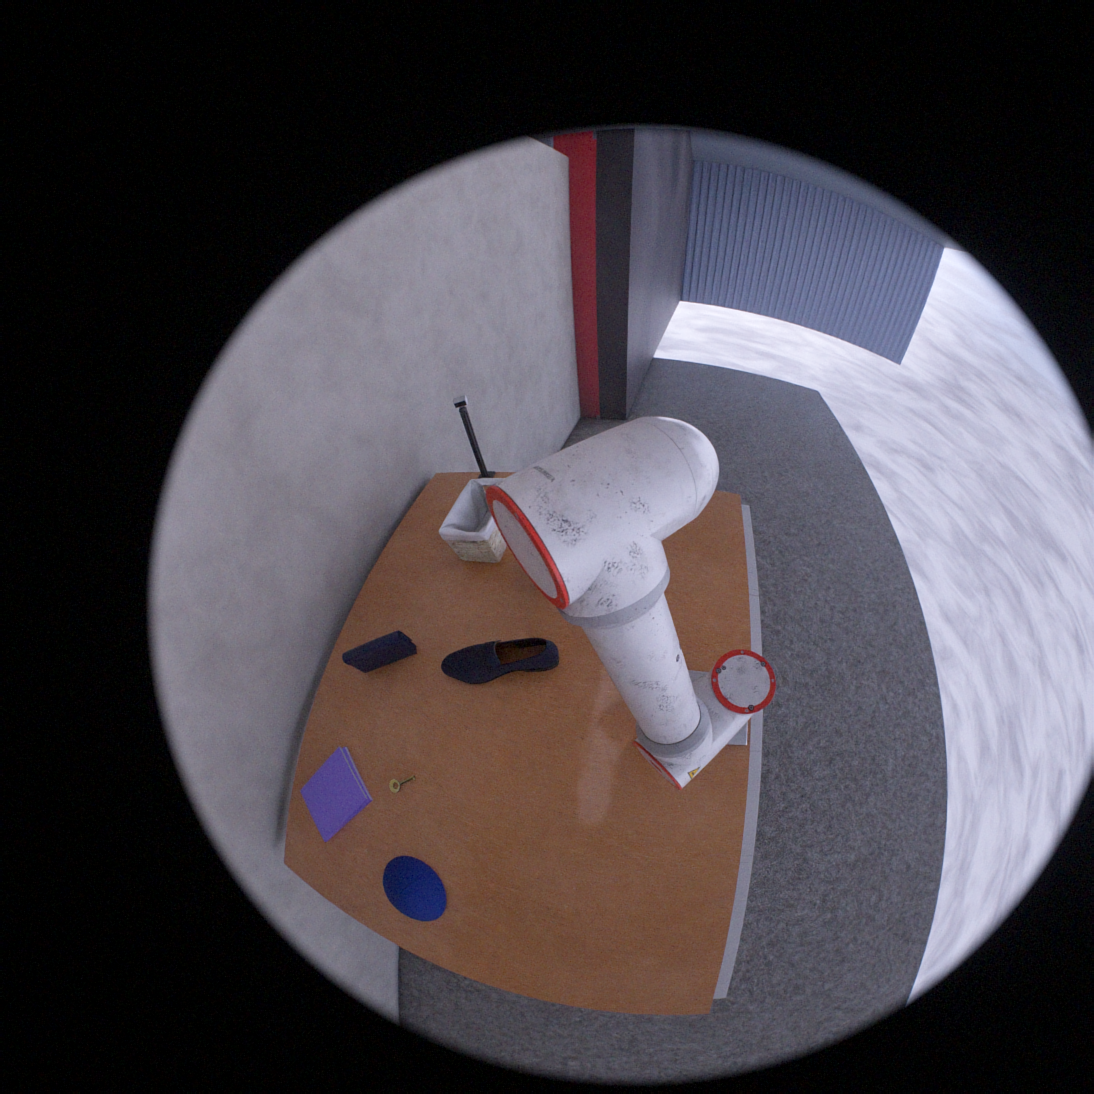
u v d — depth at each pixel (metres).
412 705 0.682
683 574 0.903
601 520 0.220
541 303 1.509
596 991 0.363
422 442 1.044
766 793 1.373
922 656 1.754
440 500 1.048
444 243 0.599
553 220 1.109
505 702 0.706
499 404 1.520
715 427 2.971
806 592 1.981
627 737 0.681
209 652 0.324
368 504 0.858
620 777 0.636
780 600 1.942
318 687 0.717
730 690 0.515
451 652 0.760
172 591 0.211
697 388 3.499
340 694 0.670
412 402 0.908
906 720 1.532
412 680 0.714
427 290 0.689
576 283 1.776
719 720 0.493
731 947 0.428
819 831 1.251
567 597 0.235
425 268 0.610
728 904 0.486
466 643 0.775
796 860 1.181
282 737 0.547
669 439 0.245
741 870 0.530
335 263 0.292
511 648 0.753
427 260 0.592
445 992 0.668
